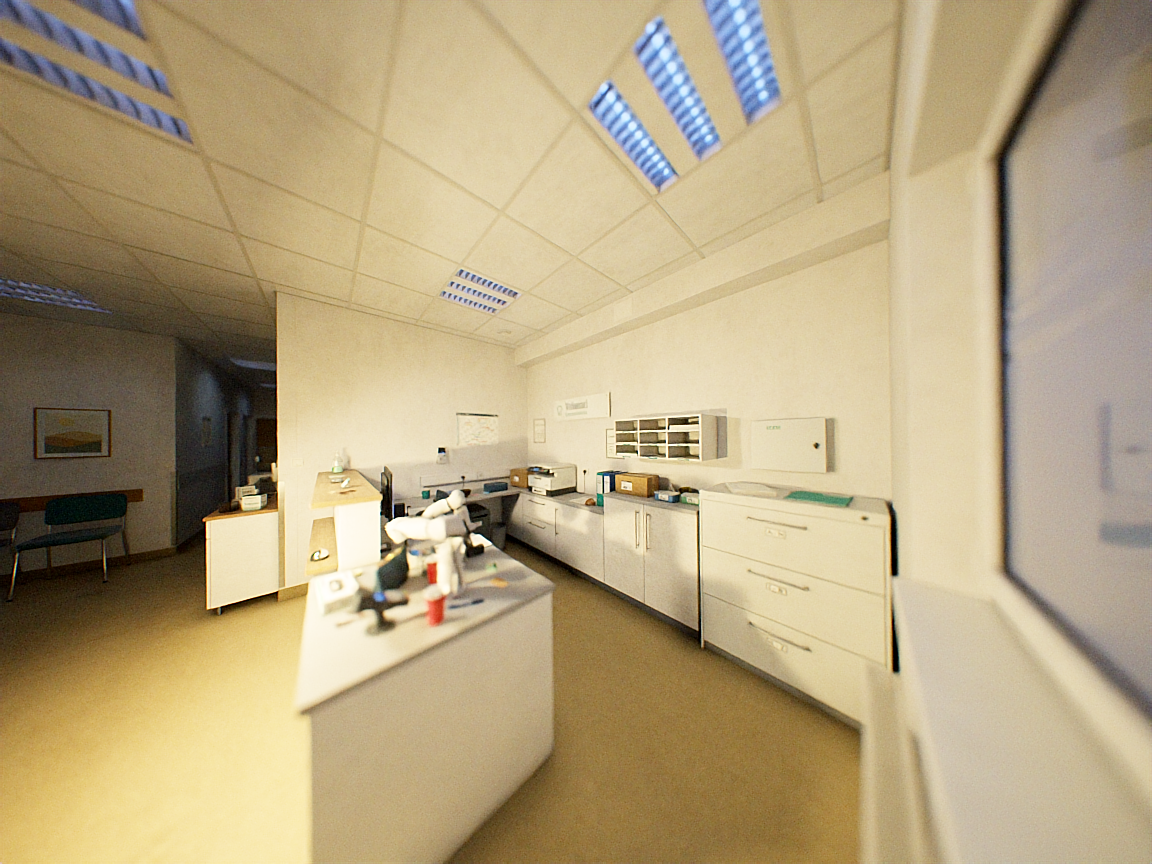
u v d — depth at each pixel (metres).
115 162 1.238
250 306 2.576
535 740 1.122
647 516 2.041
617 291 2.379
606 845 0.911
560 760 1.152
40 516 2.750
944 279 0.787
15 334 2.677
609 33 0.858
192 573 2.819
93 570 2.908
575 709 1.367
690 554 1.801
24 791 1.068
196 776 1.110
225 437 4.930
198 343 3.534
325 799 0.687
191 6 0.796
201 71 0.936
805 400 1.698
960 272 0.767
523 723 1.083
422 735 0.837
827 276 1.621
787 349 1.763
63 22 0.830
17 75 0.942
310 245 1.778
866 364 1.506
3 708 1.404
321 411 2.503
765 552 1.501
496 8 0.806
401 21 0.827
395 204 1.474
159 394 3.222
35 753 1.198
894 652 1.397
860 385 1.523
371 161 1.242
